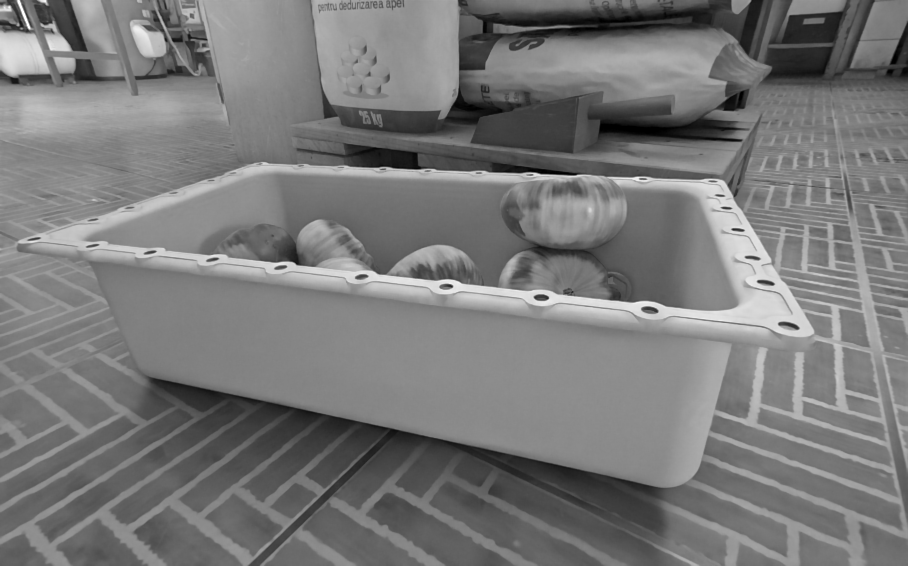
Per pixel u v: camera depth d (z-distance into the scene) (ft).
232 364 1.376
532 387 1.074
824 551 1.051
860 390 1.510
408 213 1.934
